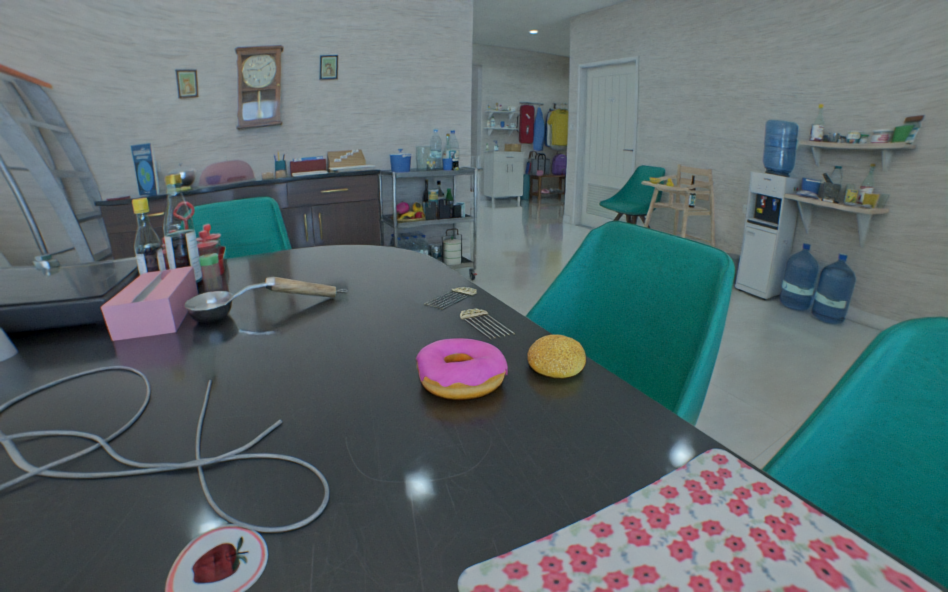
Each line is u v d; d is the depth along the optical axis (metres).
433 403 0.464
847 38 2.354
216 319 0.637
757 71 2.920
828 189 2.451
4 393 0.421
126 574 0.232
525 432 0.418
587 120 5.077
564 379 0.515
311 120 2.768
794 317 2.666
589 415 0.445
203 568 0.235
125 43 2.061
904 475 0.433
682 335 0.760
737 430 1.542
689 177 3.836
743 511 0.294
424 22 2.874
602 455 0.383
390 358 0.557
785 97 2.770
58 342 0.542
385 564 0.264
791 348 2.210
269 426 0.404
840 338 2.317
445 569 0.264
